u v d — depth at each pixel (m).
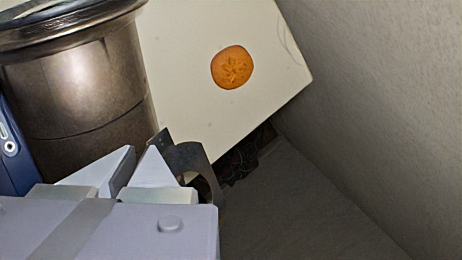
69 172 0.173
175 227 0.074
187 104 0.296
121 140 0.179
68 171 0.172
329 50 0.471
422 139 0.399
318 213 1.178
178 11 0.253
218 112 0.314
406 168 0.510
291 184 1.328
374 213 0.949
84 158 0.170
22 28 0.124
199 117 0.308
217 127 0.321
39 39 0.123
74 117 0.157
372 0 0.299
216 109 0.311
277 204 1.298
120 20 0.157
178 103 0.292
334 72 0.513
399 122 0.429
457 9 0.210
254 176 1.458
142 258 0.066
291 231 1.185
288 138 1.423
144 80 0.192
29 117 0.154
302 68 0.332
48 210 0.080
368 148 0.616
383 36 0.327
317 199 1.220
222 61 0.284
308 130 0.974
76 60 0.145
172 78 0.278
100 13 0.143
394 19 0.290
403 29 0.289
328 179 1.253
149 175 0.115
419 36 0.274
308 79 0.342
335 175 1.085
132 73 0.176
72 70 0.146
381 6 0.294
